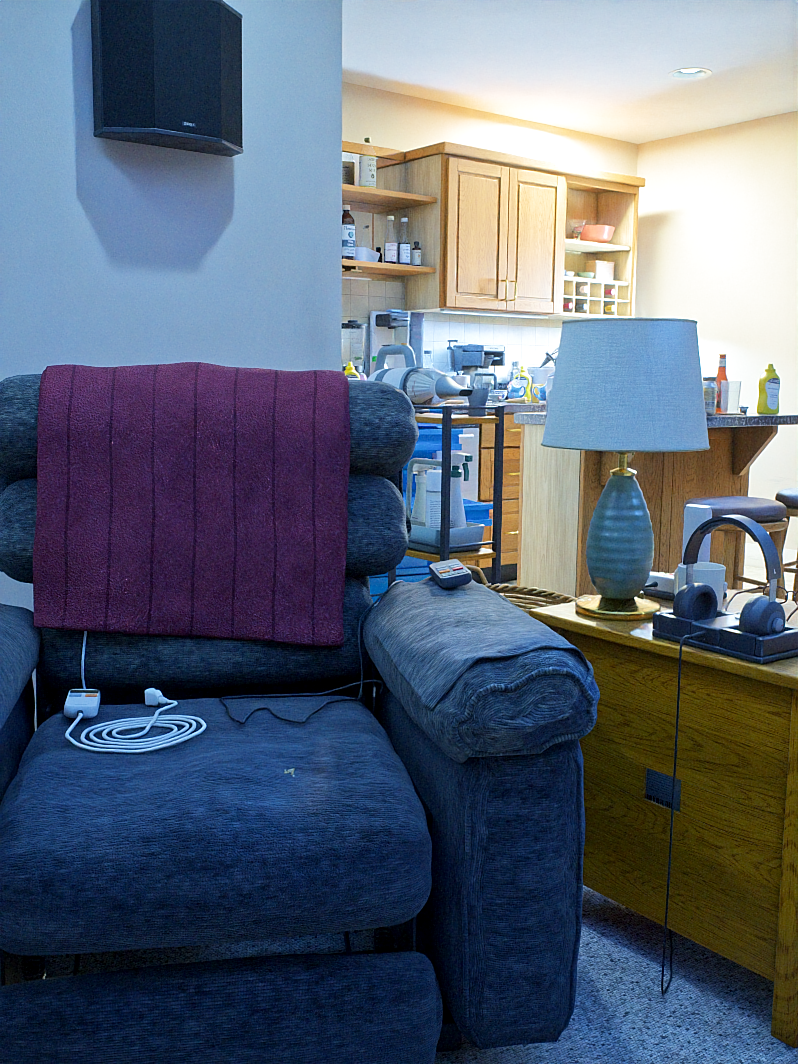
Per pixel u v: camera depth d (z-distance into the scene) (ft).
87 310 8.400
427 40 15.017
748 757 5.669
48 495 6.026
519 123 19.489
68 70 8.097
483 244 17.920
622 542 6.455
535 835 4.887
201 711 5.795
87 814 4.573
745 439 13.603
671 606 6.897
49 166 8.095
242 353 9.268
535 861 4.895
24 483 6.223
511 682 4.744
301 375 6.498
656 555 13.084
